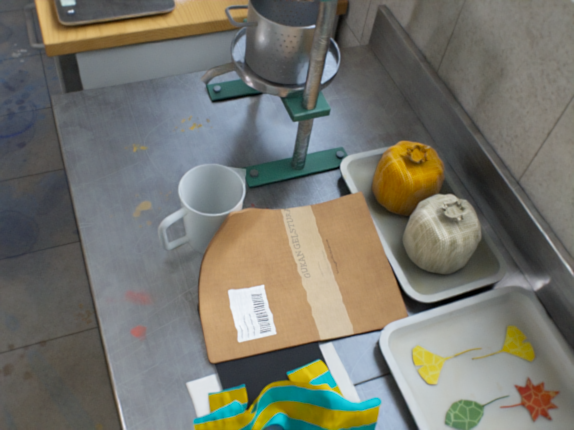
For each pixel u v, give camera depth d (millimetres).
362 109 1085
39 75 2257
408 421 755
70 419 1532
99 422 1536
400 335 815
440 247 829
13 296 1717
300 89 869
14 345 1632
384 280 856
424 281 877
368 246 883
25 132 2085
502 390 788
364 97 1104
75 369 1611
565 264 816
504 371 805
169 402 739
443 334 829
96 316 1709
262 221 891
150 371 760
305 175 979
